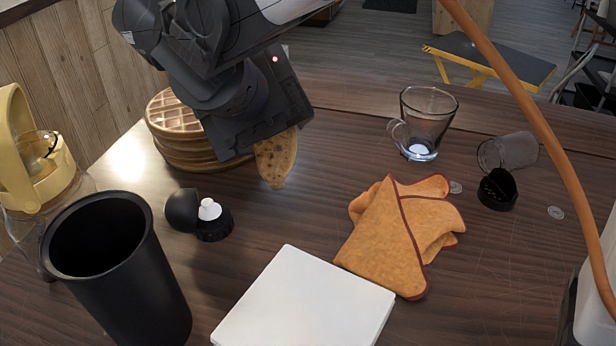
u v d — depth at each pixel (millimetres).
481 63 1913
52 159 312
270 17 178
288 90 369
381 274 379
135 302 257
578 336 187
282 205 481
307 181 517
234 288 386
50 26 1417
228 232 440
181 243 431
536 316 352
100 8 1682
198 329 348
